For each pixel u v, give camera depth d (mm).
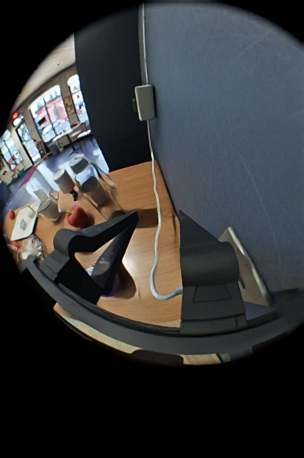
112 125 627
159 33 83
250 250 63
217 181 88
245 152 53
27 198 1431
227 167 71
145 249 293
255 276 53
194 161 122
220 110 59
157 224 349
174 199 359
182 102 105
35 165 2701
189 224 75
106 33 195
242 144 53
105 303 167
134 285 220
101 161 2225
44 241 244
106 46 264
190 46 52
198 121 88
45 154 2571
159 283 229
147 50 185
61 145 3114
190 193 170
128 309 169
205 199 121
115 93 499
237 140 55
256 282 50
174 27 50
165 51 94
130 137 733
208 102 67
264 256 50
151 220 358
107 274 59
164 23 58
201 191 126
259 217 53
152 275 151
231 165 67
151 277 145
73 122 2712
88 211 372
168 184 408
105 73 388
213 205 105
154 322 152
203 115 78
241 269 67
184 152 146
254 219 57
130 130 699
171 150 217
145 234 325
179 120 130
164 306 186
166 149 267
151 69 199
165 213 376
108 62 346
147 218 363
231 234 76
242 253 65
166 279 238
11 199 1298
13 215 238
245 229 66
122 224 86
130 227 96
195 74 65
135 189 449
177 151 177
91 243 53
